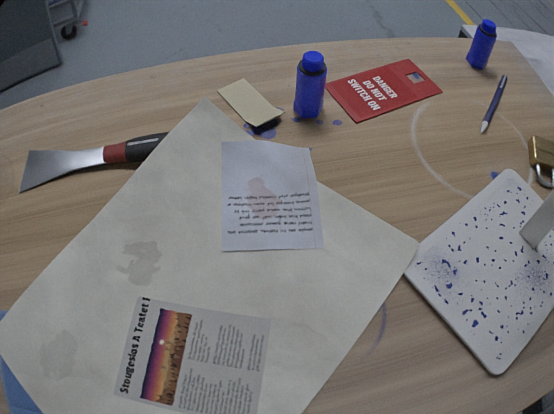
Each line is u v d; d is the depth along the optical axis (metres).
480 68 0.523
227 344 0.333
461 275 0.361
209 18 2.014
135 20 2.025
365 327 0.343
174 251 0.374
